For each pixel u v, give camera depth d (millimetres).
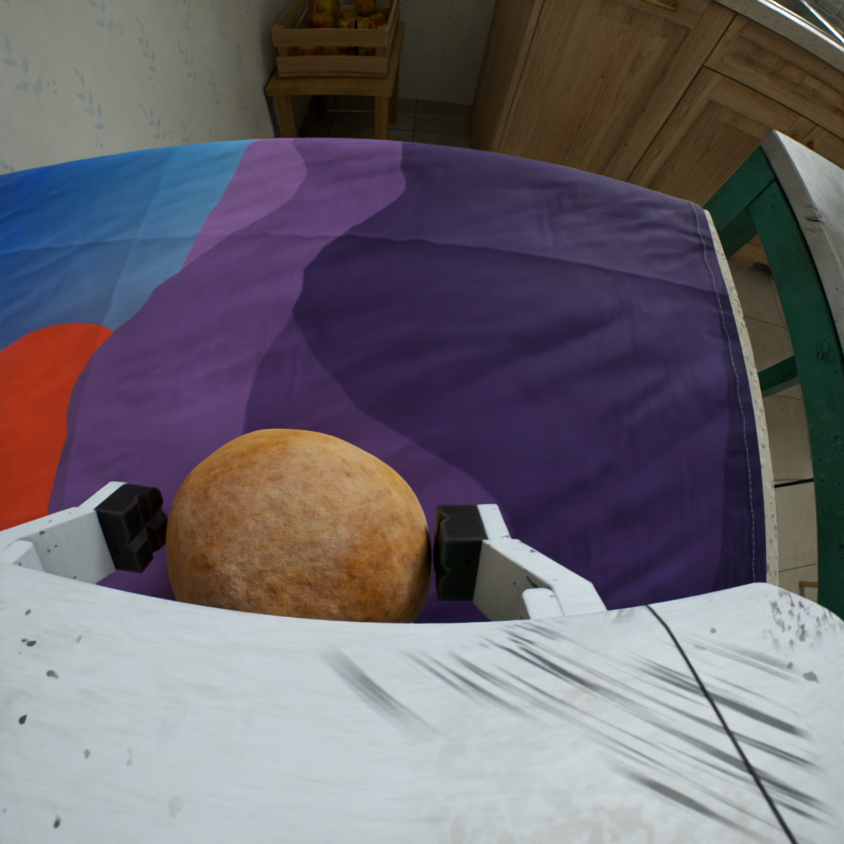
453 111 1388
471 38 1066
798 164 171
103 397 126
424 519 99
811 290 169
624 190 177
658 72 679
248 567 71
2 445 115
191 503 78
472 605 120
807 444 1199
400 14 985
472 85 1262
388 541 82
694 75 656
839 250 151
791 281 184
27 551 55
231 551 72
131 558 79
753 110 693
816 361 167
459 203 164
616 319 156
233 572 70
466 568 83
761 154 195
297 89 843
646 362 152
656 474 140
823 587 143
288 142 165
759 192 203
